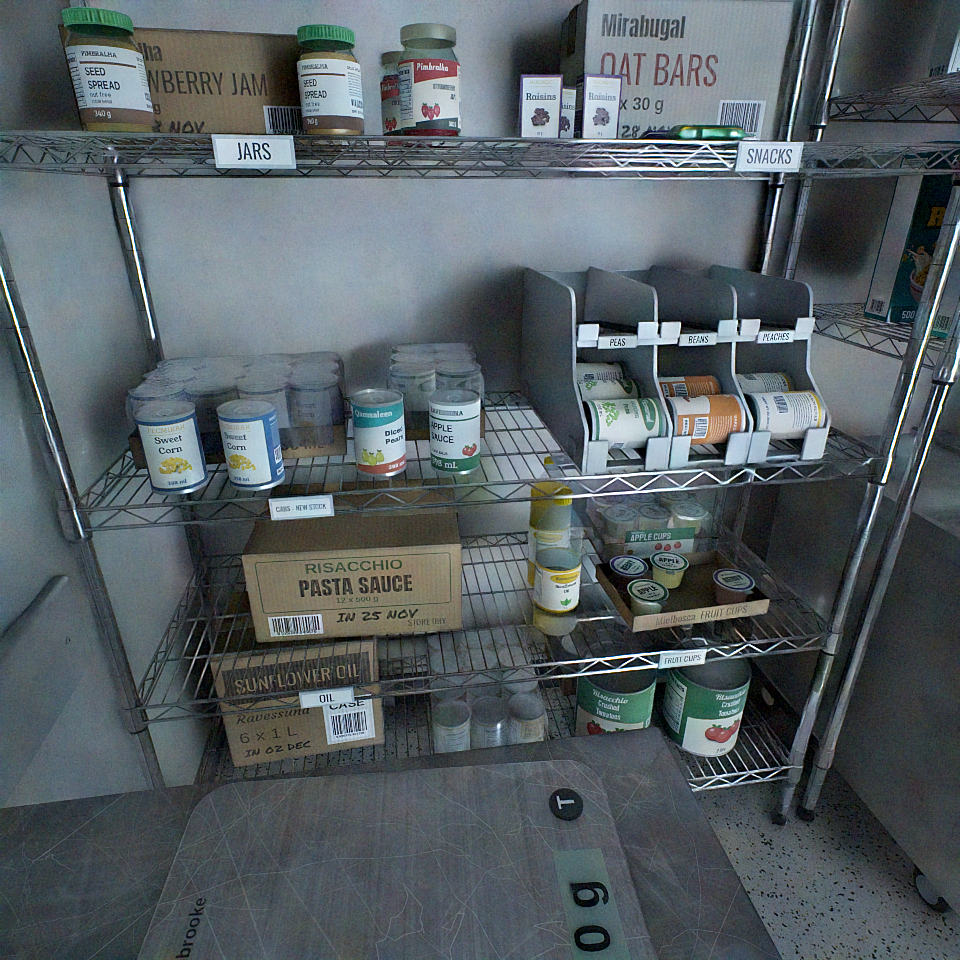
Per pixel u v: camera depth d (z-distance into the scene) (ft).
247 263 3.745
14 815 1.124
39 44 2.842
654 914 0.970
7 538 2.376
